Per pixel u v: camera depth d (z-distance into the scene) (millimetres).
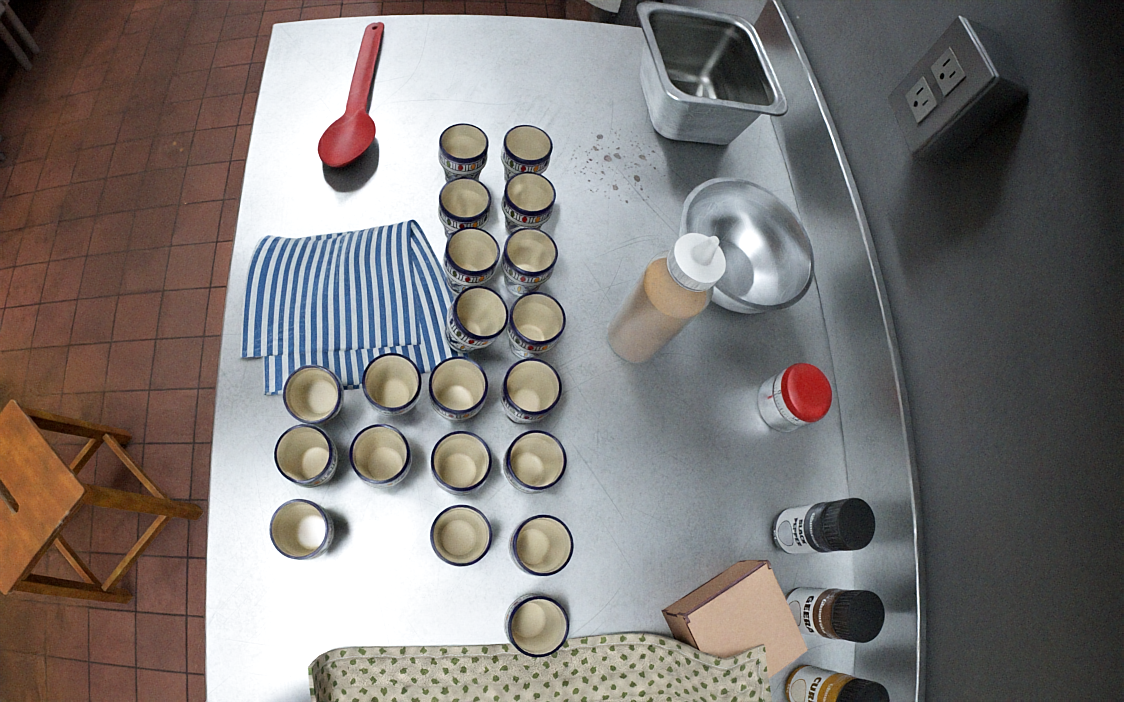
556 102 633
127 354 1530
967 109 301
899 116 375
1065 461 281
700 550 536
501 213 603
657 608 527
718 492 546
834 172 523
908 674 425
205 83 1712
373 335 573
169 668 1377
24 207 1640
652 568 534
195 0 1807
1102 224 227
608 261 592
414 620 528
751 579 478
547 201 557
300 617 530
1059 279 275
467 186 550
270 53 655
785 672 512
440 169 614
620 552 537
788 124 594
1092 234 238
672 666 493
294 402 523
